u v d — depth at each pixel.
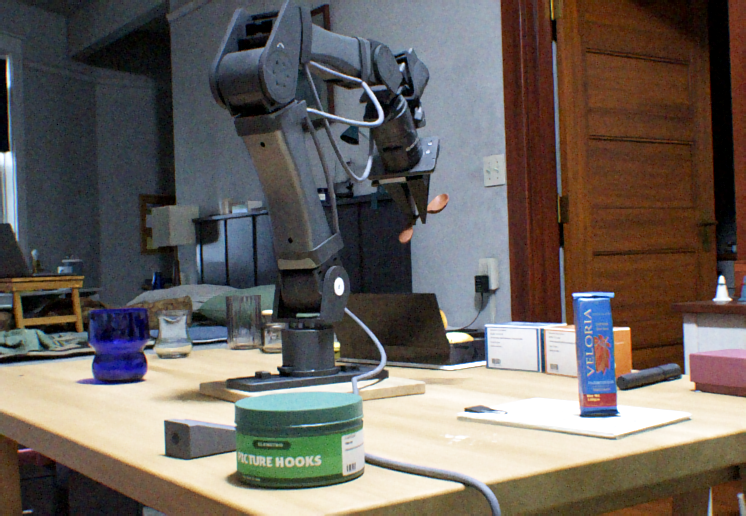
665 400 1.063
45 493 3.280
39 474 3.269
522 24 3.621
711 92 6.528
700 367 1.112
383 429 0.942
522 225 3.633
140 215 8.401
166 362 1.668
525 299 3.630
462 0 3.913
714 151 6.520
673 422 0.920
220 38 5.680
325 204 4.569
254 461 0.718
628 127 3.845
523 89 3.616
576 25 3.697
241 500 0.679
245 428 0.727
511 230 3.683
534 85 3.635
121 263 8.316
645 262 3.901
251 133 1.136
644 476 0.811
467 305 3.933
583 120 3.706
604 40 3.781
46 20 7.687
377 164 1.458
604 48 3.780
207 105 5.842
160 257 8.513
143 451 0.871
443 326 1.400
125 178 8.354
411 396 1.160
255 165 1.168
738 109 2.877
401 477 0.733
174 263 5.883
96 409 1.141
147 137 8.473
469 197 3.907
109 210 8.269
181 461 0.821
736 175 2.888
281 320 1.209
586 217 3.702
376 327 1.502
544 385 1.216
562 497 0.758
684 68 4.065
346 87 1.354
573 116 3.676
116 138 8.318
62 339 3.981
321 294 1.189
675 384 1.185
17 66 7.340
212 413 1.080
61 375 1.520
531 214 3.622
